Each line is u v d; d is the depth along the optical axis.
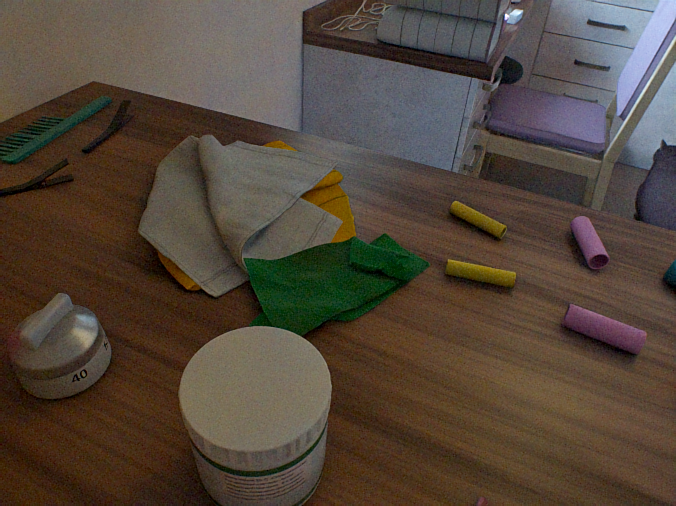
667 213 1.685
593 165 1.648
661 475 0.329
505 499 0.314
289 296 0.433
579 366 0.399
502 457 0.336
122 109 0.680
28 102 0.706
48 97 0.734
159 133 0.667
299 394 0.267
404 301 0.447
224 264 0.461
